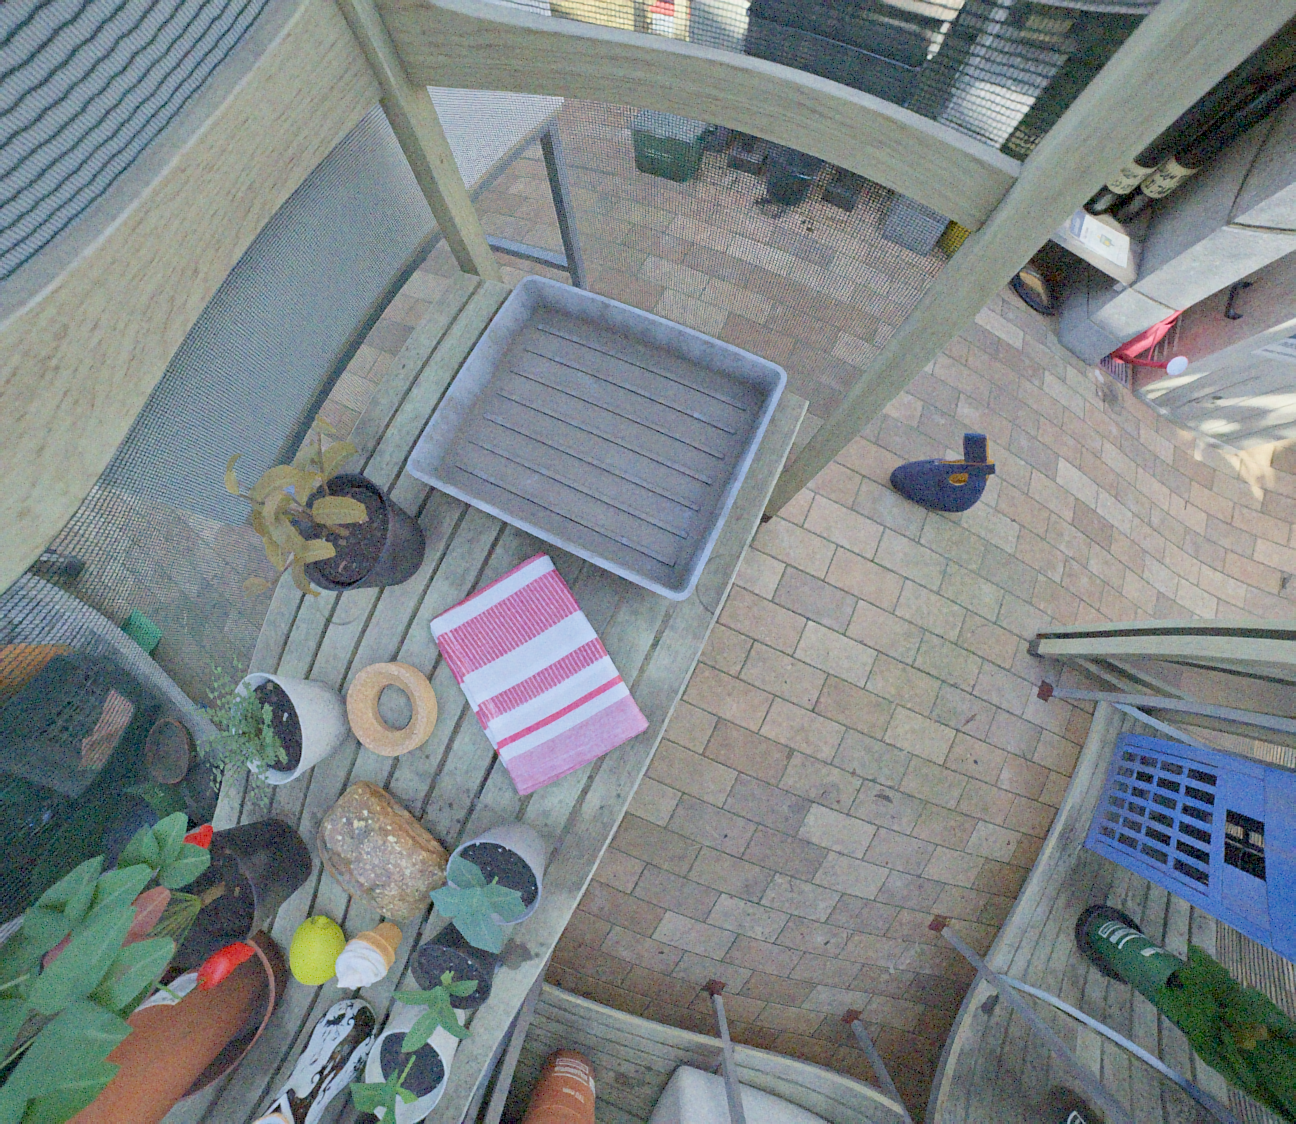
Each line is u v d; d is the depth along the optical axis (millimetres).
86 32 259
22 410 245
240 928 361
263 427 487
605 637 875
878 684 1248
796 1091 785
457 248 646
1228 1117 775
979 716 1225
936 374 1394
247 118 278
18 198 256
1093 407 1387
